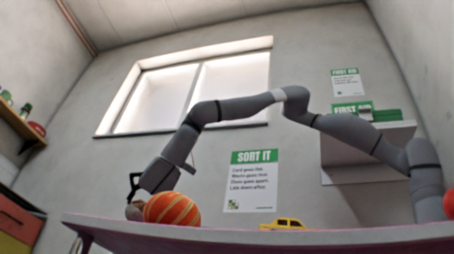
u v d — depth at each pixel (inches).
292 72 58.43
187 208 21.45
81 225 19.82
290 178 42.10
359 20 64.27
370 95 47.57
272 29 72.82
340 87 51.21
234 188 44.07
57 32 82.74
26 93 71.29
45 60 78.21
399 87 46.46
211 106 30.96
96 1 84.22
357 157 38.08
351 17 66.16
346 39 60.57
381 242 12.74
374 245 12.89
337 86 51.63
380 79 49.27
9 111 59.57
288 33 69.20
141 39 94.74
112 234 18.99
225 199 43.22
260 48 74.48
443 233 11.63
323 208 37.13
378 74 50.28
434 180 22.22
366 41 57.98
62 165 62.30
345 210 35.79
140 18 87.93
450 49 27.36
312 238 14.26
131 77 82.17
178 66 82.34
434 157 23.81
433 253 13.26
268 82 64.86
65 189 56.26
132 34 93.52
